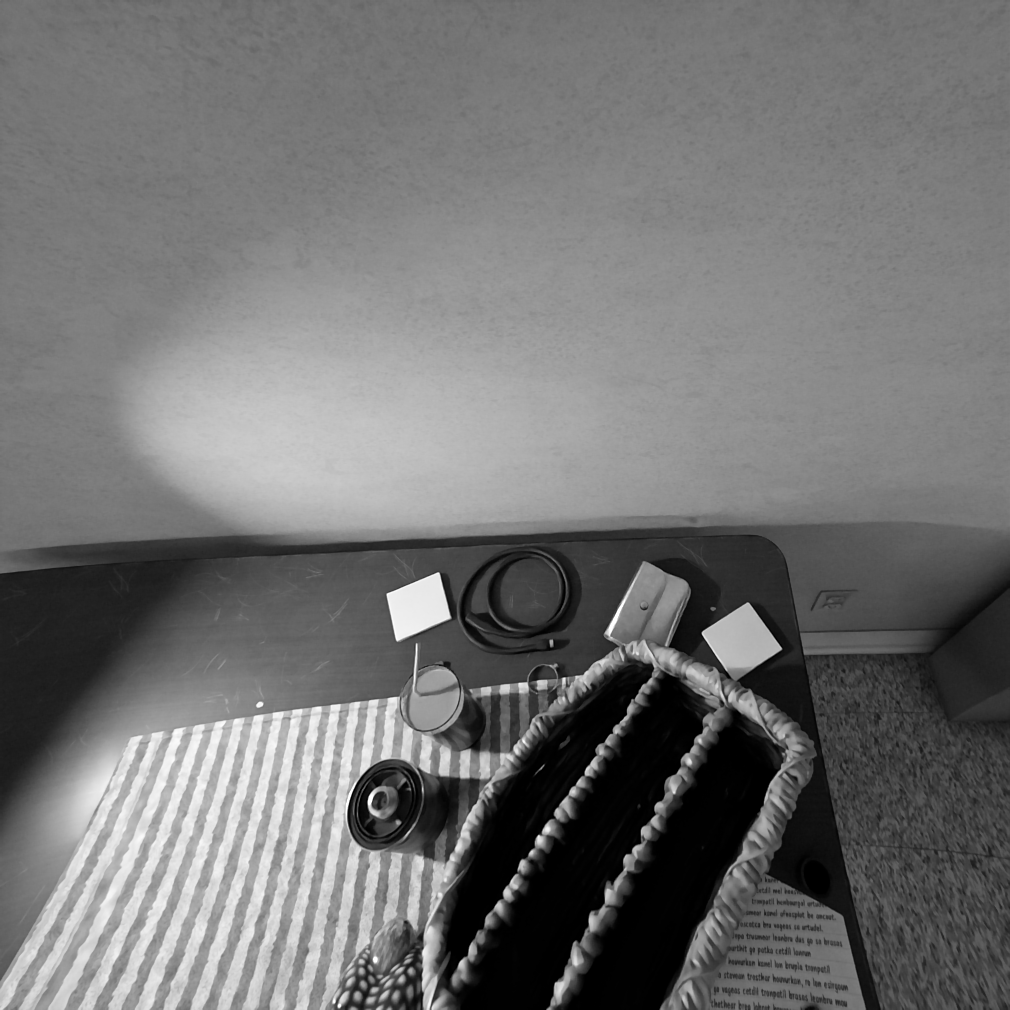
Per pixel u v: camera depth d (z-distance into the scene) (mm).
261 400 781
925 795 1398
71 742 889
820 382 762
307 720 869
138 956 766
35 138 515
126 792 846
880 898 1314
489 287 636
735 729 717
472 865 701
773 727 610
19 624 986
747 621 896
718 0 433
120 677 927
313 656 920
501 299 649
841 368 741
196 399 779
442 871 765
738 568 944
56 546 1092
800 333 693
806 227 581
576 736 814
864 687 1520
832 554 1159
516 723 847
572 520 1048
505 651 895
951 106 493
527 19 441
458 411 803
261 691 899
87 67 471
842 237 591
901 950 1279
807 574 1233
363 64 464
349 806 704
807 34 450
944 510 1024
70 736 894
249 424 821
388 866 773
